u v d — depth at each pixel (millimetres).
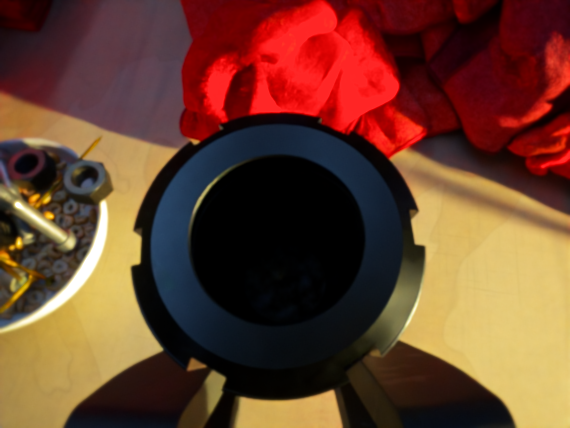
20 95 431
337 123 348
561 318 324
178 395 73
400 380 78
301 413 303
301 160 68
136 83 433
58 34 465
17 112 422
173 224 64
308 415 302
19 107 425
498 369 311
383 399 74
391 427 70
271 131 70
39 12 464
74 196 295
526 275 339
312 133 70
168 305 60
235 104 307
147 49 451
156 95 425
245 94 303
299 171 74
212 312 60
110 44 456
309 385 57
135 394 73
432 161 385
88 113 419
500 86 328
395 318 60
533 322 324
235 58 294
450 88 354
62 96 429
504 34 307
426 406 67
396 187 67
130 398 71
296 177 80
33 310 291
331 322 59
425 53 369
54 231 284
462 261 345
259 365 57
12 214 306
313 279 111
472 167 381
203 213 70
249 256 107
